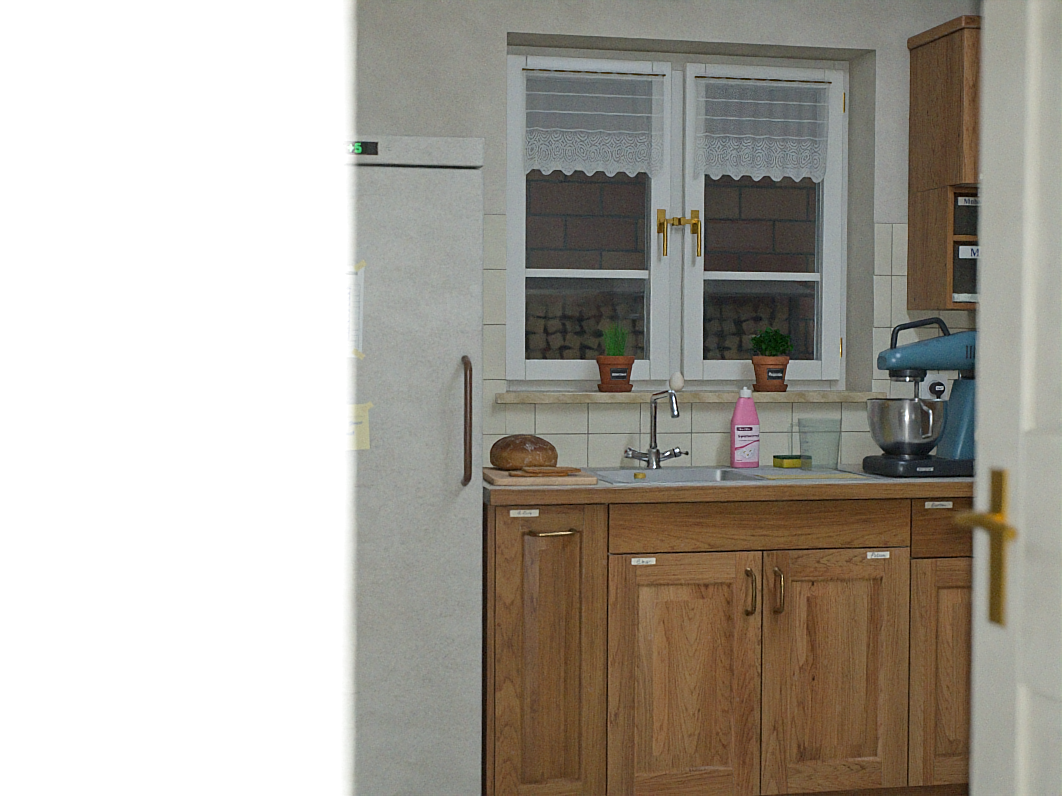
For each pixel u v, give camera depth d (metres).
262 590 0.643
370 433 3.578
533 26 4.280
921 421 4.028
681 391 4.474
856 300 4.637
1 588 0.636
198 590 0.637
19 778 0.640
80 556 0.642
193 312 0.633
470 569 3.638
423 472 3.607
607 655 3.779
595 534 3.755
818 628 3.888
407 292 3.585
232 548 0.640
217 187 0.633
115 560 0.645
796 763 3.890
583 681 3.761
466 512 3.632
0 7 0.628
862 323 4.595
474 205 3.610
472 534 3.636
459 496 3.627
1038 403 1.790
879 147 4.510
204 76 0.631
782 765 3.879
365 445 3.576
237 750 0.643
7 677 0.638
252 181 0.636
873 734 3.935
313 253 0.642
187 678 0.638
